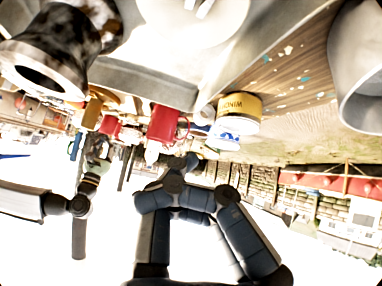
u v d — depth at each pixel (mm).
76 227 1843
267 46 70
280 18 55
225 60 128
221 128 244
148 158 712
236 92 192
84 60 92
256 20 76
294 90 148
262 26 72
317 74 106
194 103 219
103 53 128
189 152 126
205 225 80
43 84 93
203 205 68
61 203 222
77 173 1997
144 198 66
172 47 132
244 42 95
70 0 51
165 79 201
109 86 185
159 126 303
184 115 365
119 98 289
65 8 52
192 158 119
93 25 80
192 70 167
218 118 210
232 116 186
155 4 76
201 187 74
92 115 262
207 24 93
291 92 155
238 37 100
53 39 55
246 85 174
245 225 53
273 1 56
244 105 183
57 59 59
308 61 97
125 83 192
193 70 166
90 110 258
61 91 106
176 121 333
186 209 84
